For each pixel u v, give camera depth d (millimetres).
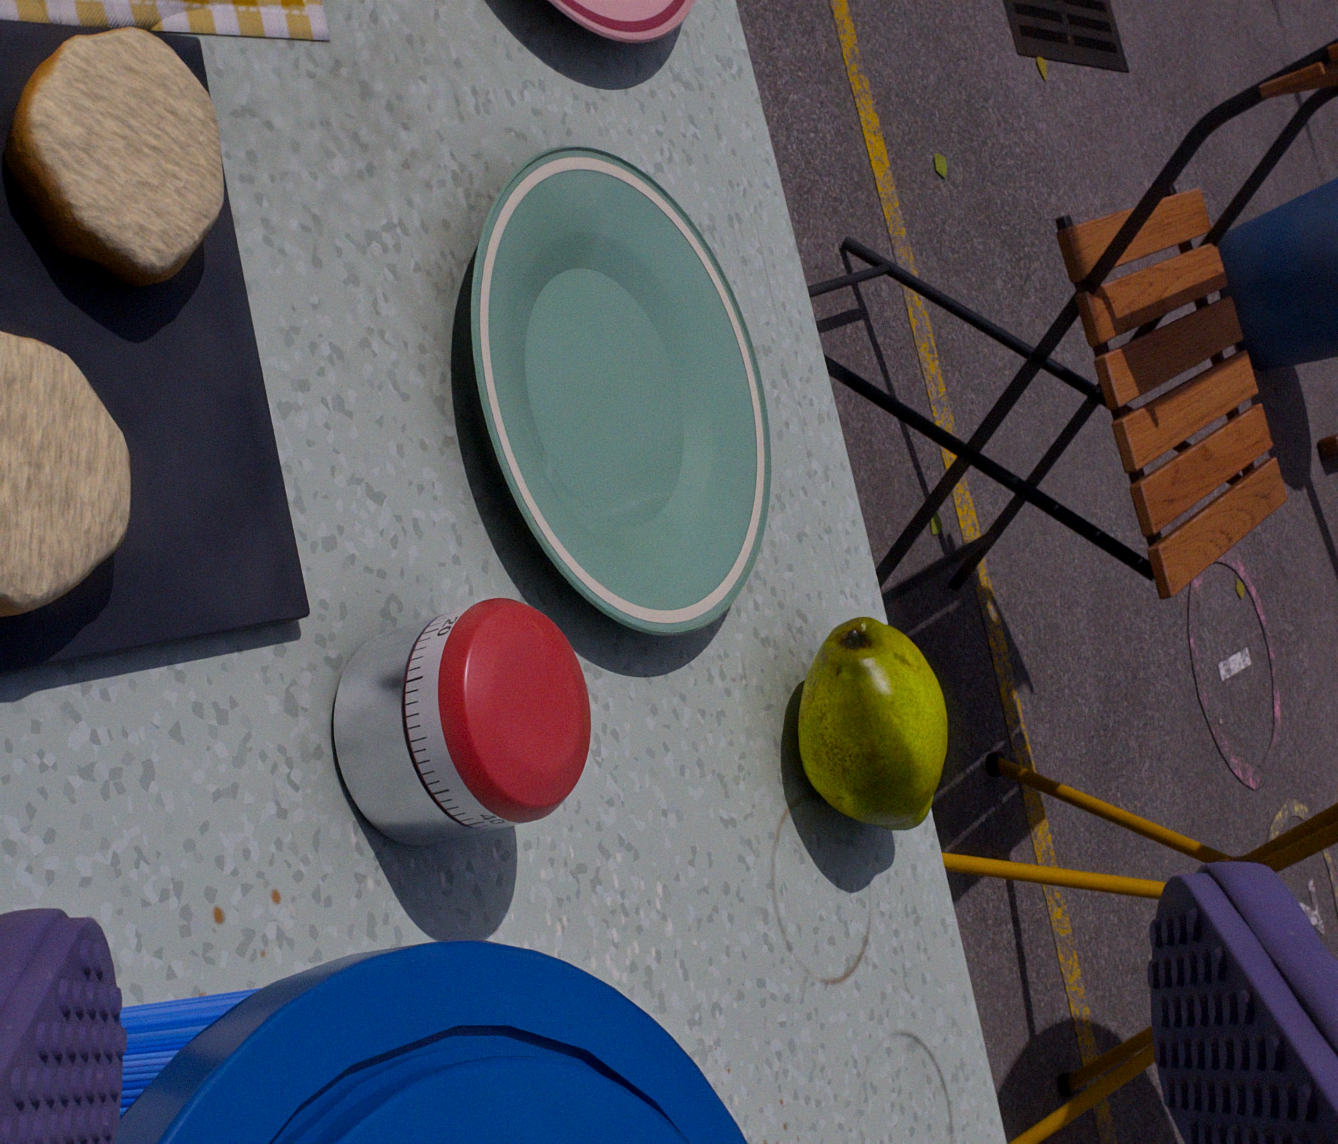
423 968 304
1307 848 1906
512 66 737
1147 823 2222
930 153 2654
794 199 2348
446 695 568
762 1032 739
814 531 835
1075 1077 2403
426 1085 290
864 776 755
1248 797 3086
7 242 530
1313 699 3411
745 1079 725
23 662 508
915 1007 824
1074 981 2508
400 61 688
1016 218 2826
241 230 613
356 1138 277
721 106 846
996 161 2813
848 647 763
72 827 520
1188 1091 187
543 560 695
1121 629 2825
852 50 2538
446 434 669
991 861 2086
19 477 491
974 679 2455
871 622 770
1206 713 3006
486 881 641
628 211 751
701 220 816
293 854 580
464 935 628
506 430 667
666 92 815
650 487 743
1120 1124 2539
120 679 543
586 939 673
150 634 543
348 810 600
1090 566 2784
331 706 604
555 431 706
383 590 631
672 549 737
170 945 538
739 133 853
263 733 580
